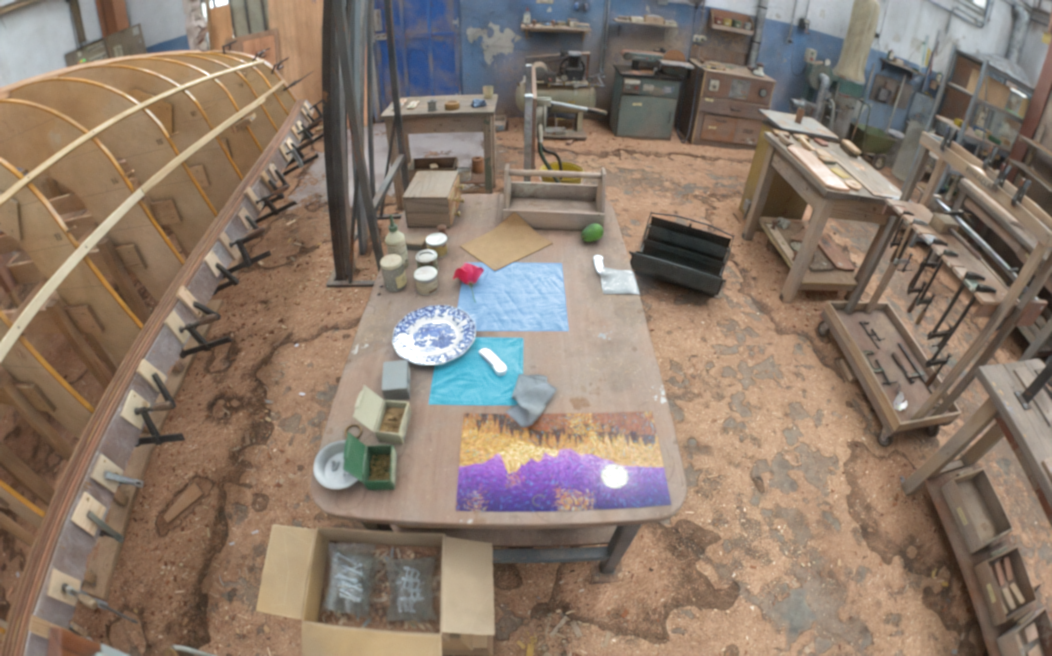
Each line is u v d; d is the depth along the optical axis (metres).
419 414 1.159
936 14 3.815
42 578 0.628
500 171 3.943
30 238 0.994
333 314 2.494
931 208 1.961
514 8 4.176
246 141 2.503
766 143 3.087
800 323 2.601
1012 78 2.240
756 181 3.296
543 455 1.089
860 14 3.715
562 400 1.218
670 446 1.118
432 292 1.515
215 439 1.805
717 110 4.391
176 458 1.681
